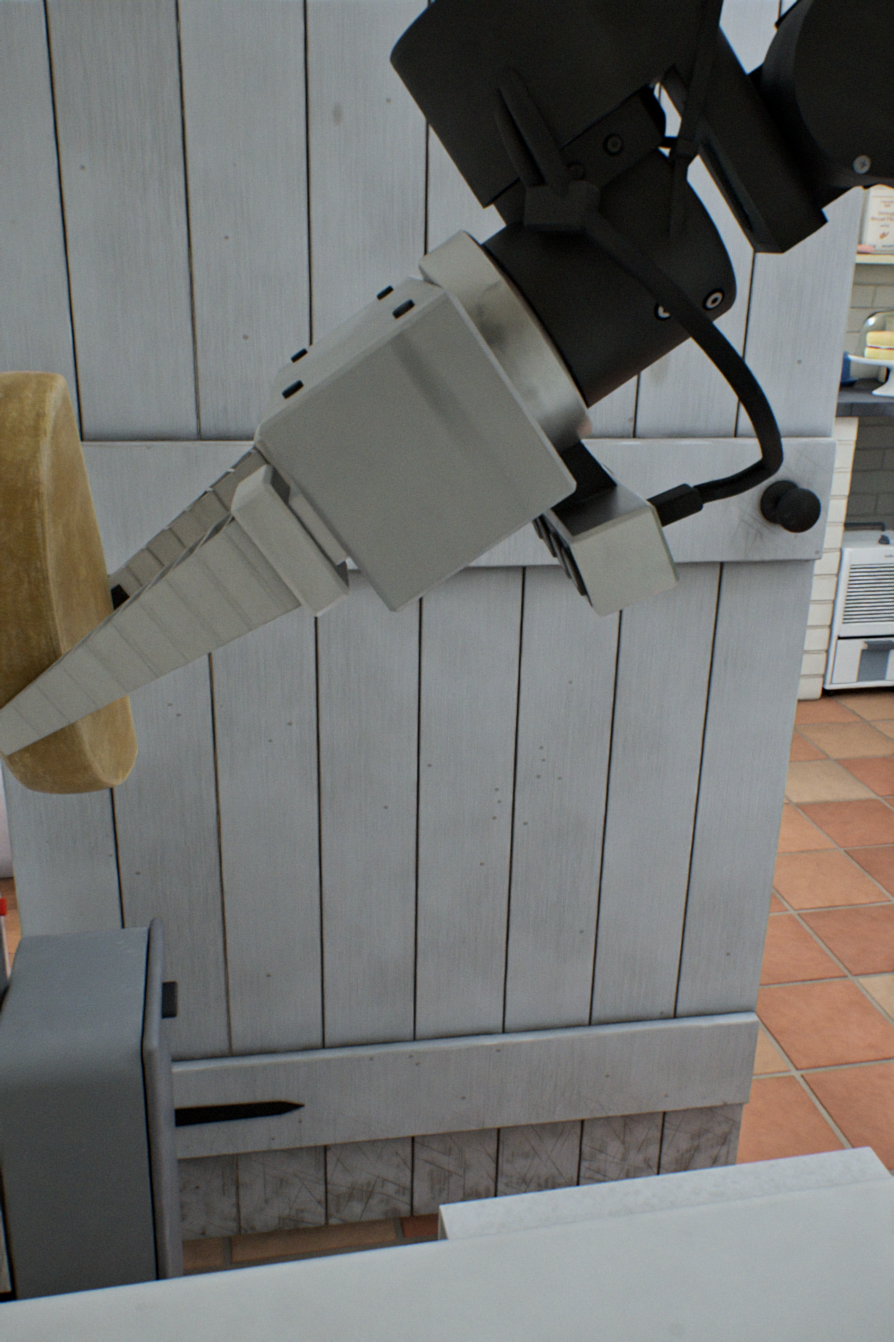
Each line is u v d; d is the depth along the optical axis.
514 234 0.324
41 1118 0.985
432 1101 1.557
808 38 0.291
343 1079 1.522
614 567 0.324
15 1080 0.970
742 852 1.527
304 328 1.217
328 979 1.492
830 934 2.375
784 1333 0.511
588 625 1.383
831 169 0.313
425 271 0.325
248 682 1.339
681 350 1.288
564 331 0.317
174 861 1.401
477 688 1.387
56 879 1.385
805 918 2.430
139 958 1.099
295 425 0.282
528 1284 0.532
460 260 0.318
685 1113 1.663
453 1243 0.555
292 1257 1.599
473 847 1.460
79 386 1.202
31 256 1.153
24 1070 0.972
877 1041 2.055
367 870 1.447
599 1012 1.578
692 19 0.301
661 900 1.532
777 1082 1.950
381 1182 1.618
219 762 1.367
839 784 3.042
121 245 1.163
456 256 0.320
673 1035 1.584
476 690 1.388
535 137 0.298
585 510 0.338
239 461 0.405
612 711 1.432
